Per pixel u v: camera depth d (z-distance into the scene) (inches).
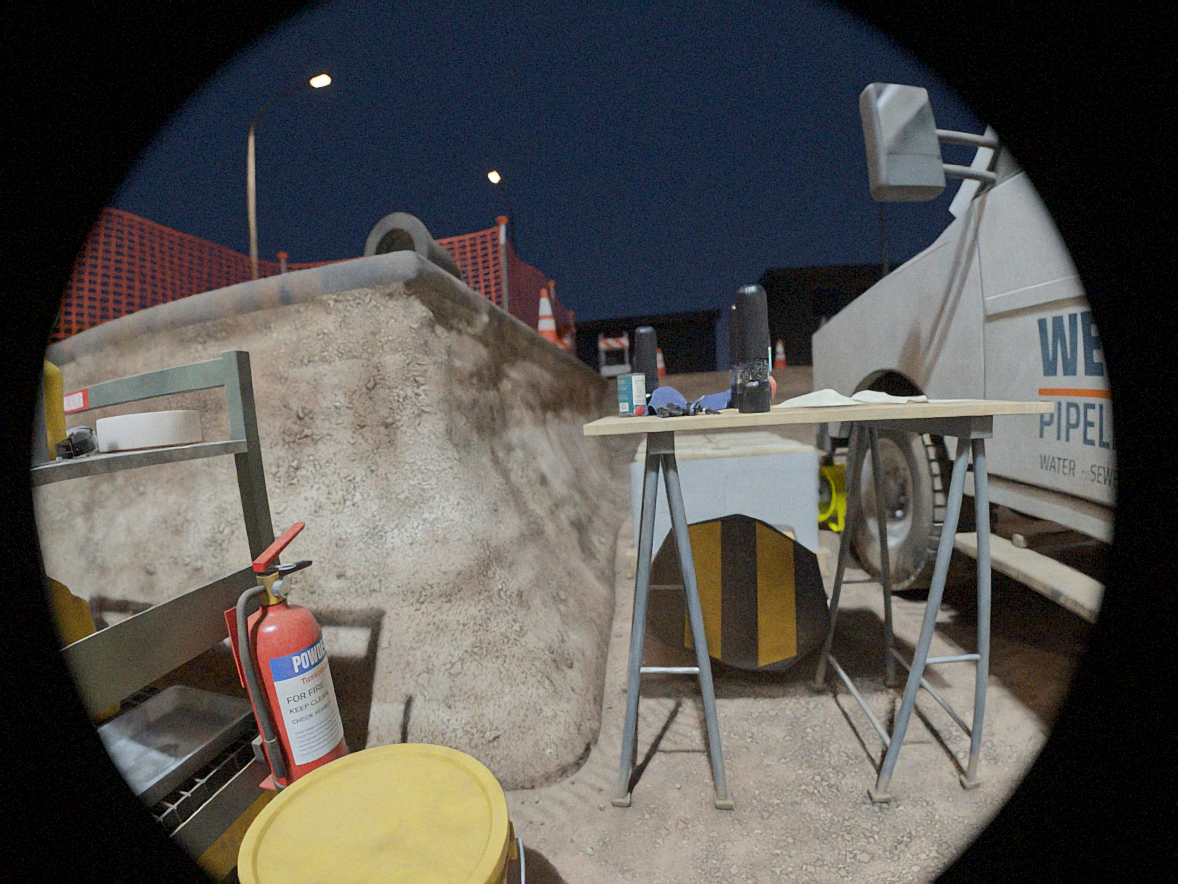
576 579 69.93
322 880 16.57
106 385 32.76
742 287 30.62
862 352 77.62
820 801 34.77
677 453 84.63
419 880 16.92
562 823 35.43
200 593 26.46
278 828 19.20
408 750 24.71
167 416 25.81
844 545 47.15
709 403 40.05
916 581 64.72
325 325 55.36
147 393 32.11
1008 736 36.77
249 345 58.35
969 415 27.35
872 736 41.31
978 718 31.51
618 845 32.97
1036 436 39.23
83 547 60.78
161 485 60.29
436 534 50.84
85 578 58.92
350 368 53.86
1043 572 36.50
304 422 55.32
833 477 104.73
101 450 24.61
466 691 44.03
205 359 59.55
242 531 54.09
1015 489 43.13
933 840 28.36
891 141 41.39
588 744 43.77
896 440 68.29
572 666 50.45
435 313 58.34
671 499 32.71
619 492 153.99
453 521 51.88
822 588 49.44
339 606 49.25
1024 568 38.21
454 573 49.16
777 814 34.17
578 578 70.87
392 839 19.00
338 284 54.08
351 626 48.16
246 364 31.15
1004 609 61.06
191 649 25.37
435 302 58.92
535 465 86.14
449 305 63.11
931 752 37.71
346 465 54.82
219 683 47.13
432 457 54.10
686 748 43.17
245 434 31.00
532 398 100.76
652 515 32.98
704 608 52.48
